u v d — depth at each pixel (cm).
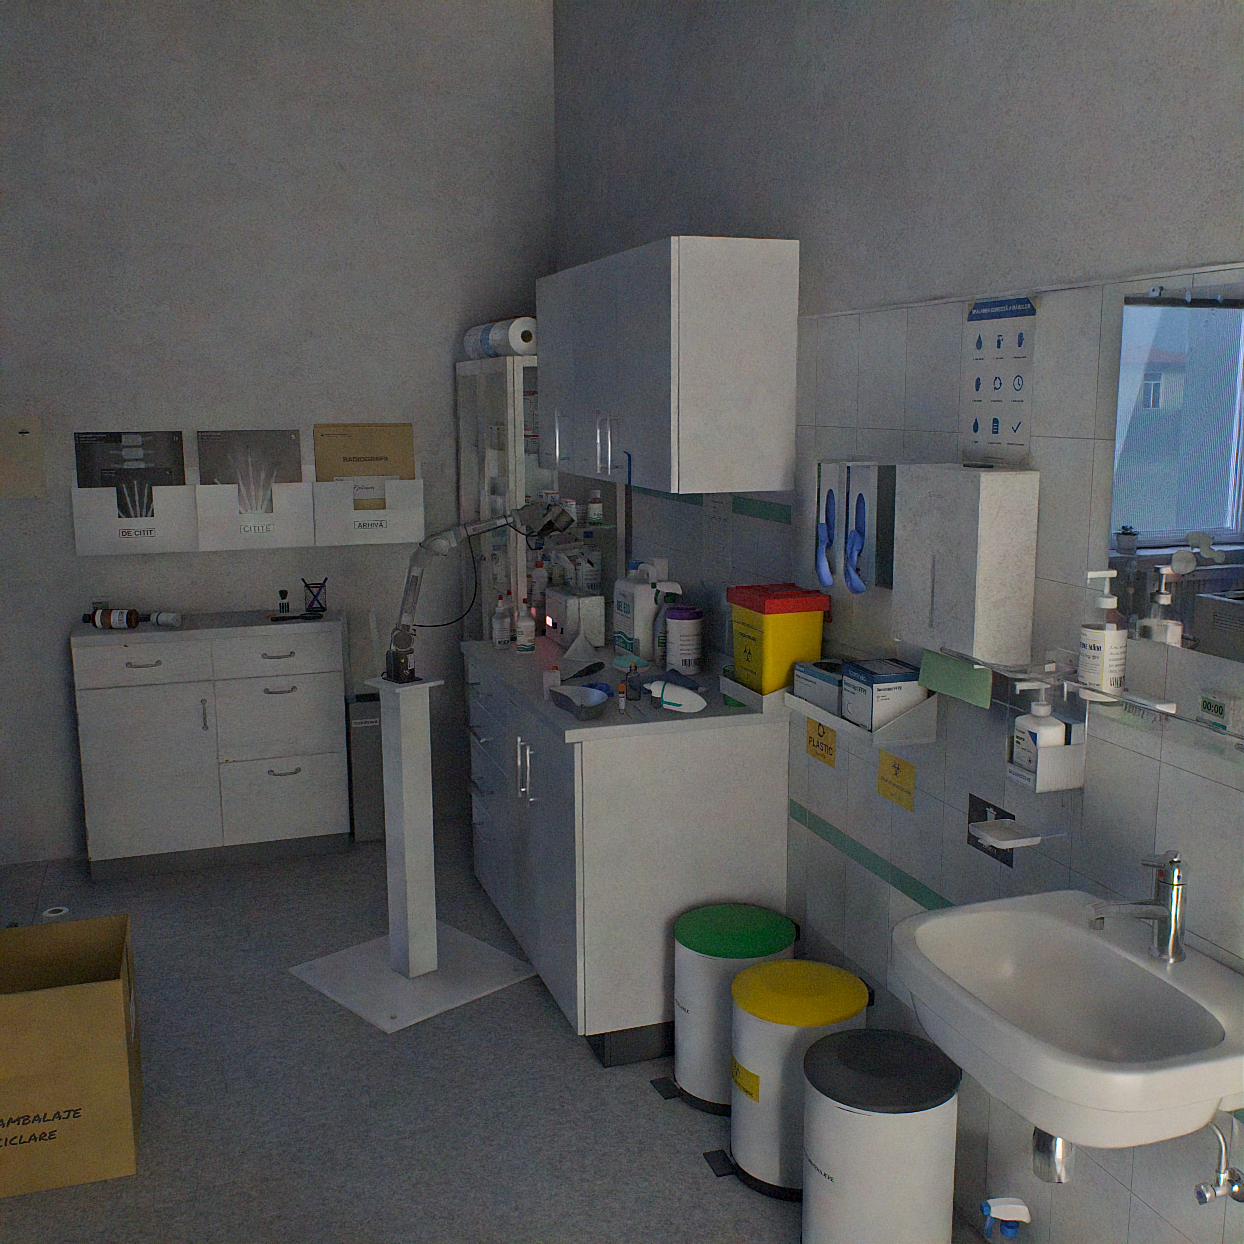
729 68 343.5
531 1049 340.4
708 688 355.2
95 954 312.8
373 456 491.2
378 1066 332.1
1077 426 219.0
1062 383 222.0
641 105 406.7
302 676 464.9
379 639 505.2
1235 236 185.4
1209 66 188.0
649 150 402.6
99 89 442.9
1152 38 198.4
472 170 488.3
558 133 491.8
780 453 319.0
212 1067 332.0
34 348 449.0
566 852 326.0
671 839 326.1
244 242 465.9
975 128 242.4
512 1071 329.4
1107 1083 163.8
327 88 466.9
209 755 458.5
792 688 298.5
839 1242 244.4
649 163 403.2
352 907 435.3
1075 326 218.0
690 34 366.7
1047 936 212.4
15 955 307.0
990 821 229.0
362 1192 279.7
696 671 372.4
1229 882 192.9
